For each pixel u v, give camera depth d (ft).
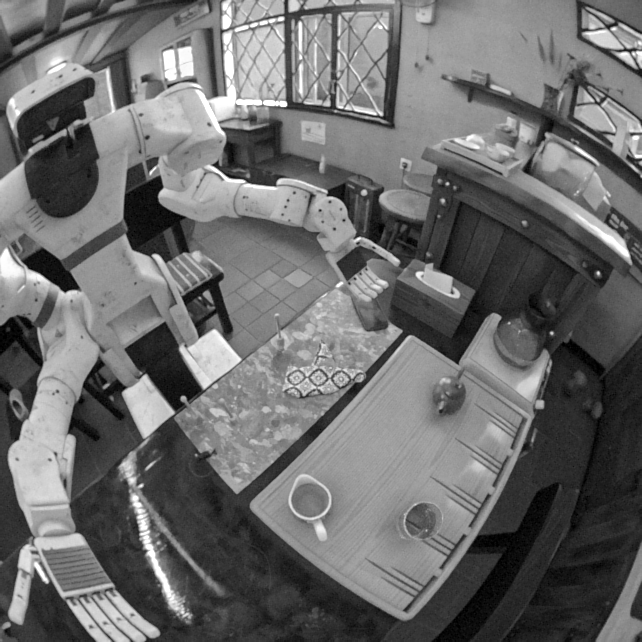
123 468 1.770
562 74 2.070
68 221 0.979
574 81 1.953
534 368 2.119
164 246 6.141
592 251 1.488
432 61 3.863
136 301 1.631
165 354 2.084
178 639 0.930
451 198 2.340
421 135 5.294
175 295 1.837
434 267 2.970
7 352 5.141
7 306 0.921
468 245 2.619
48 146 0.717
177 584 1.258
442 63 3.767
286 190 1.970
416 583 1.186
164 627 0.980
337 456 1.740
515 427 1.801
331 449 1.769
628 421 2.754
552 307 1.861
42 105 0.482
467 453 1.710
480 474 1.606
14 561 0.794
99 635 0.271
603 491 2.413
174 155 1.251
